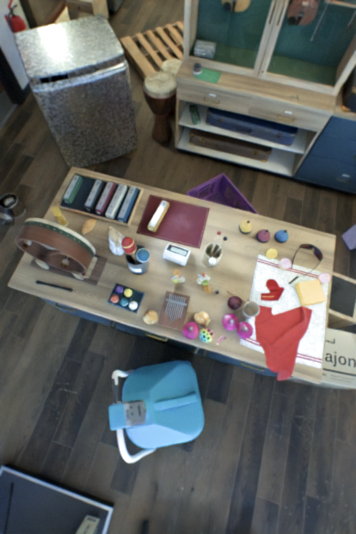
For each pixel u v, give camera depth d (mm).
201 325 1480
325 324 1490
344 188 2680
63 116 2289
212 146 2813
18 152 2957
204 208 1742
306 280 1575
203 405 2090
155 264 1604
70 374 2156
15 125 3098
